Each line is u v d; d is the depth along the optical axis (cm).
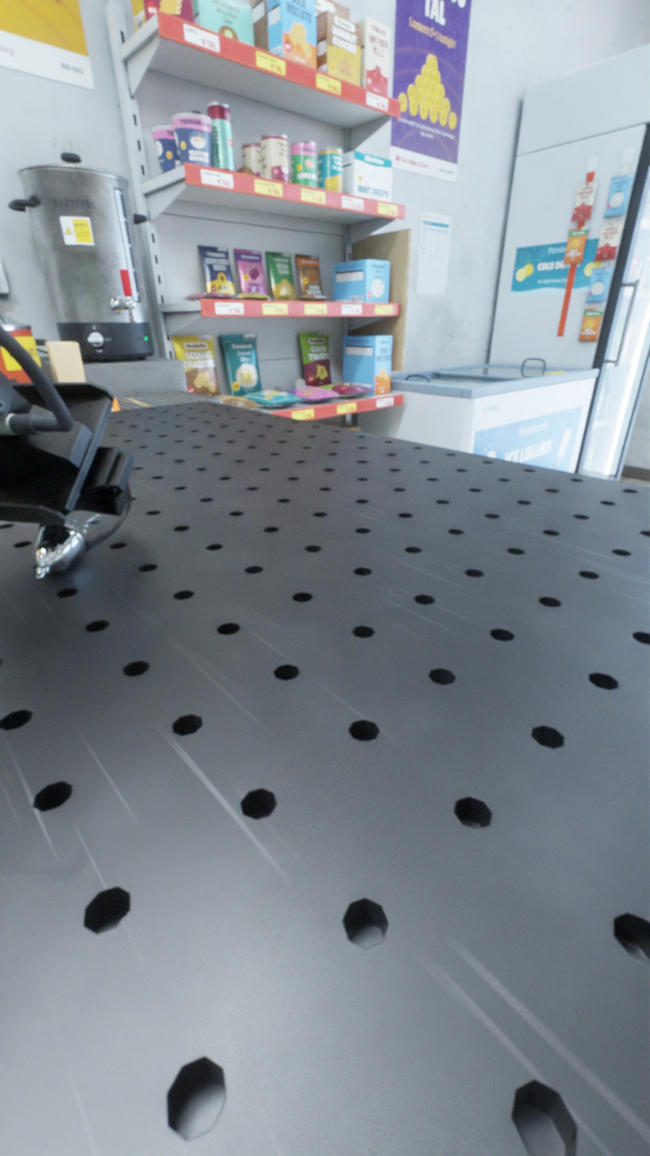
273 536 38.6
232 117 147.8
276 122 156.3
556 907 14.2
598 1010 12.1
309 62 137.7
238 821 16.6
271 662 24.4
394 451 63.3
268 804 18.1
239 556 35.4
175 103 137.4
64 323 125.2
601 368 232.7
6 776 18.4
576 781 18.0
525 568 33.3
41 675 23.6
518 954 13.1
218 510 44.1
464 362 263.3
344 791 17.7
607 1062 11.3
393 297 181.4
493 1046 11.5
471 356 265.5
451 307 242.5
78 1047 11.6
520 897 14.4
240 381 172.3
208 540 38.0
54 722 20.9
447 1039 11.6
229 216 156.5
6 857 15.6
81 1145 10.2
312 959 13.1
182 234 149.4
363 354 185.8
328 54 140.2
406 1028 11.8
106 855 15.7
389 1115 10.5
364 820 16.6
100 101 130.2
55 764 18.9
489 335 269.4
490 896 14.4
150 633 26.7
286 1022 11.9
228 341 167.7
